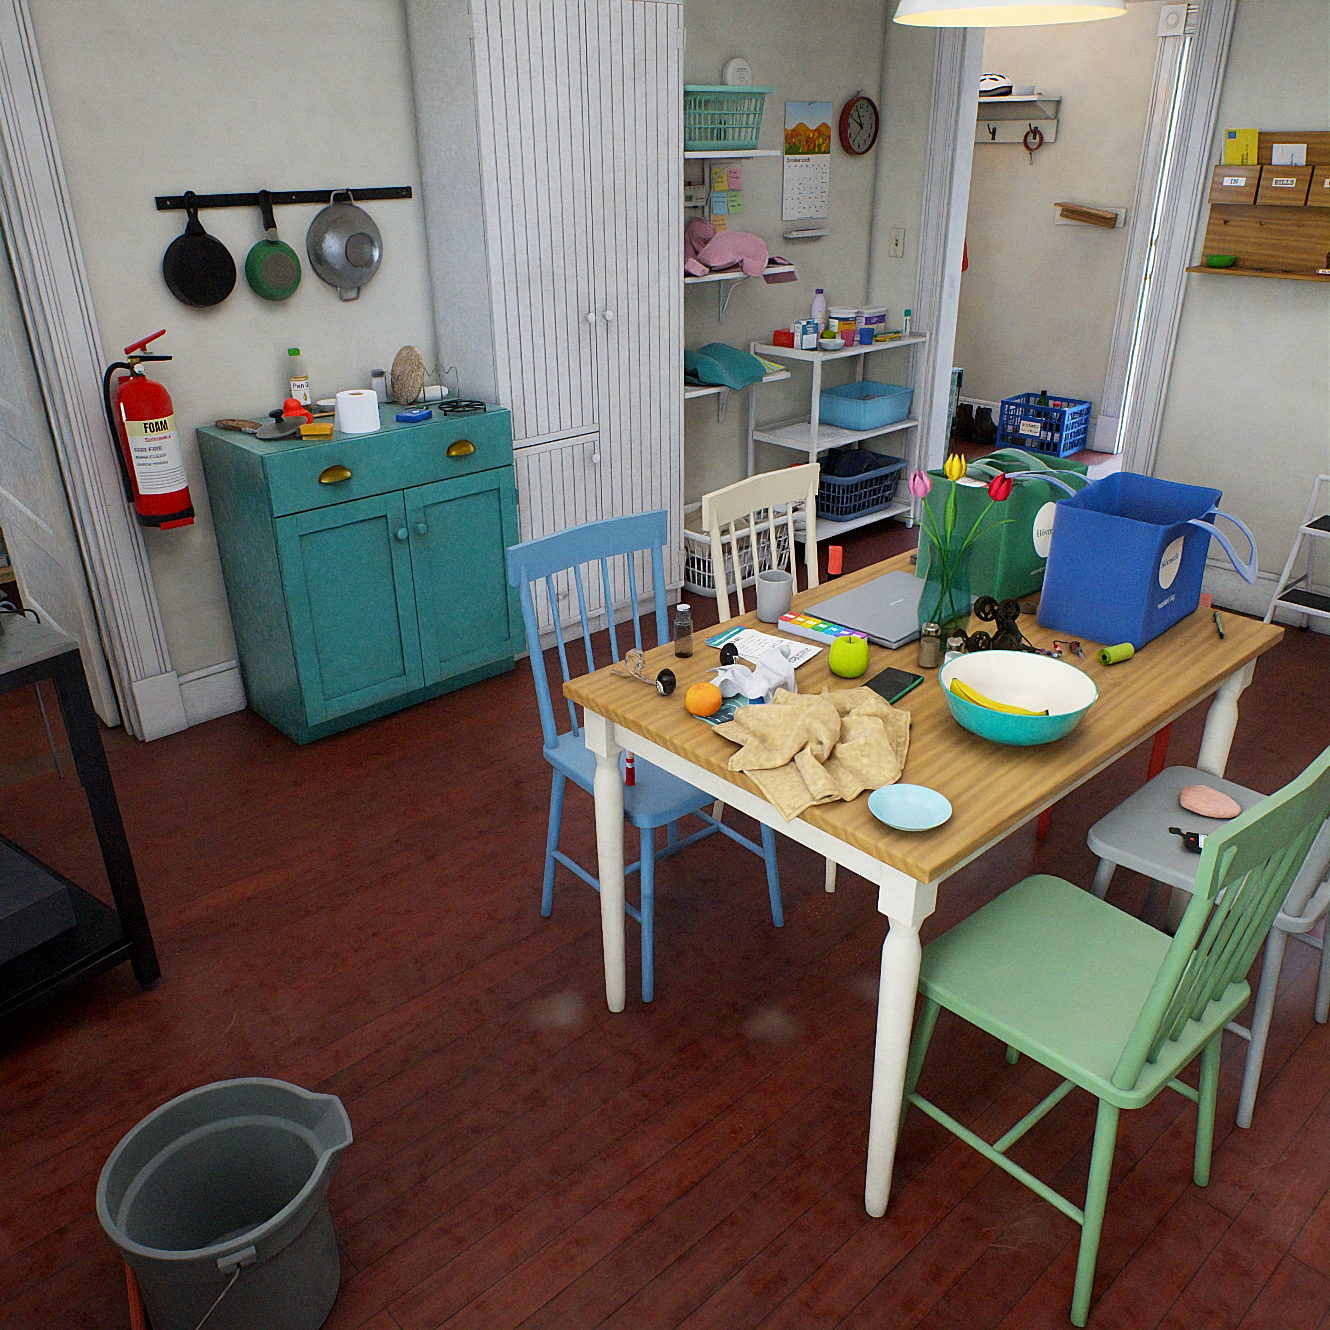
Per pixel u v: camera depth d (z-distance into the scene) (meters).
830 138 4.631
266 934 2.595
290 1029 2.317
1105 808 3.041
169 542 3.317
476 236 3.371
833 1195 1.940
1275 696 3.632
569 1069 2.209
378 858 2.866
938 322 4.879
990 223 6.545
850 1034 2.287
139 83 2.899
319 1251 1.692
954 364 6.995
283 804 3.104
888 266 4.981
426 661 3.526
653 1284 1.793
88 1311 1.762
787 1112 2.106
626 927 2.604
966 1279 1.795
